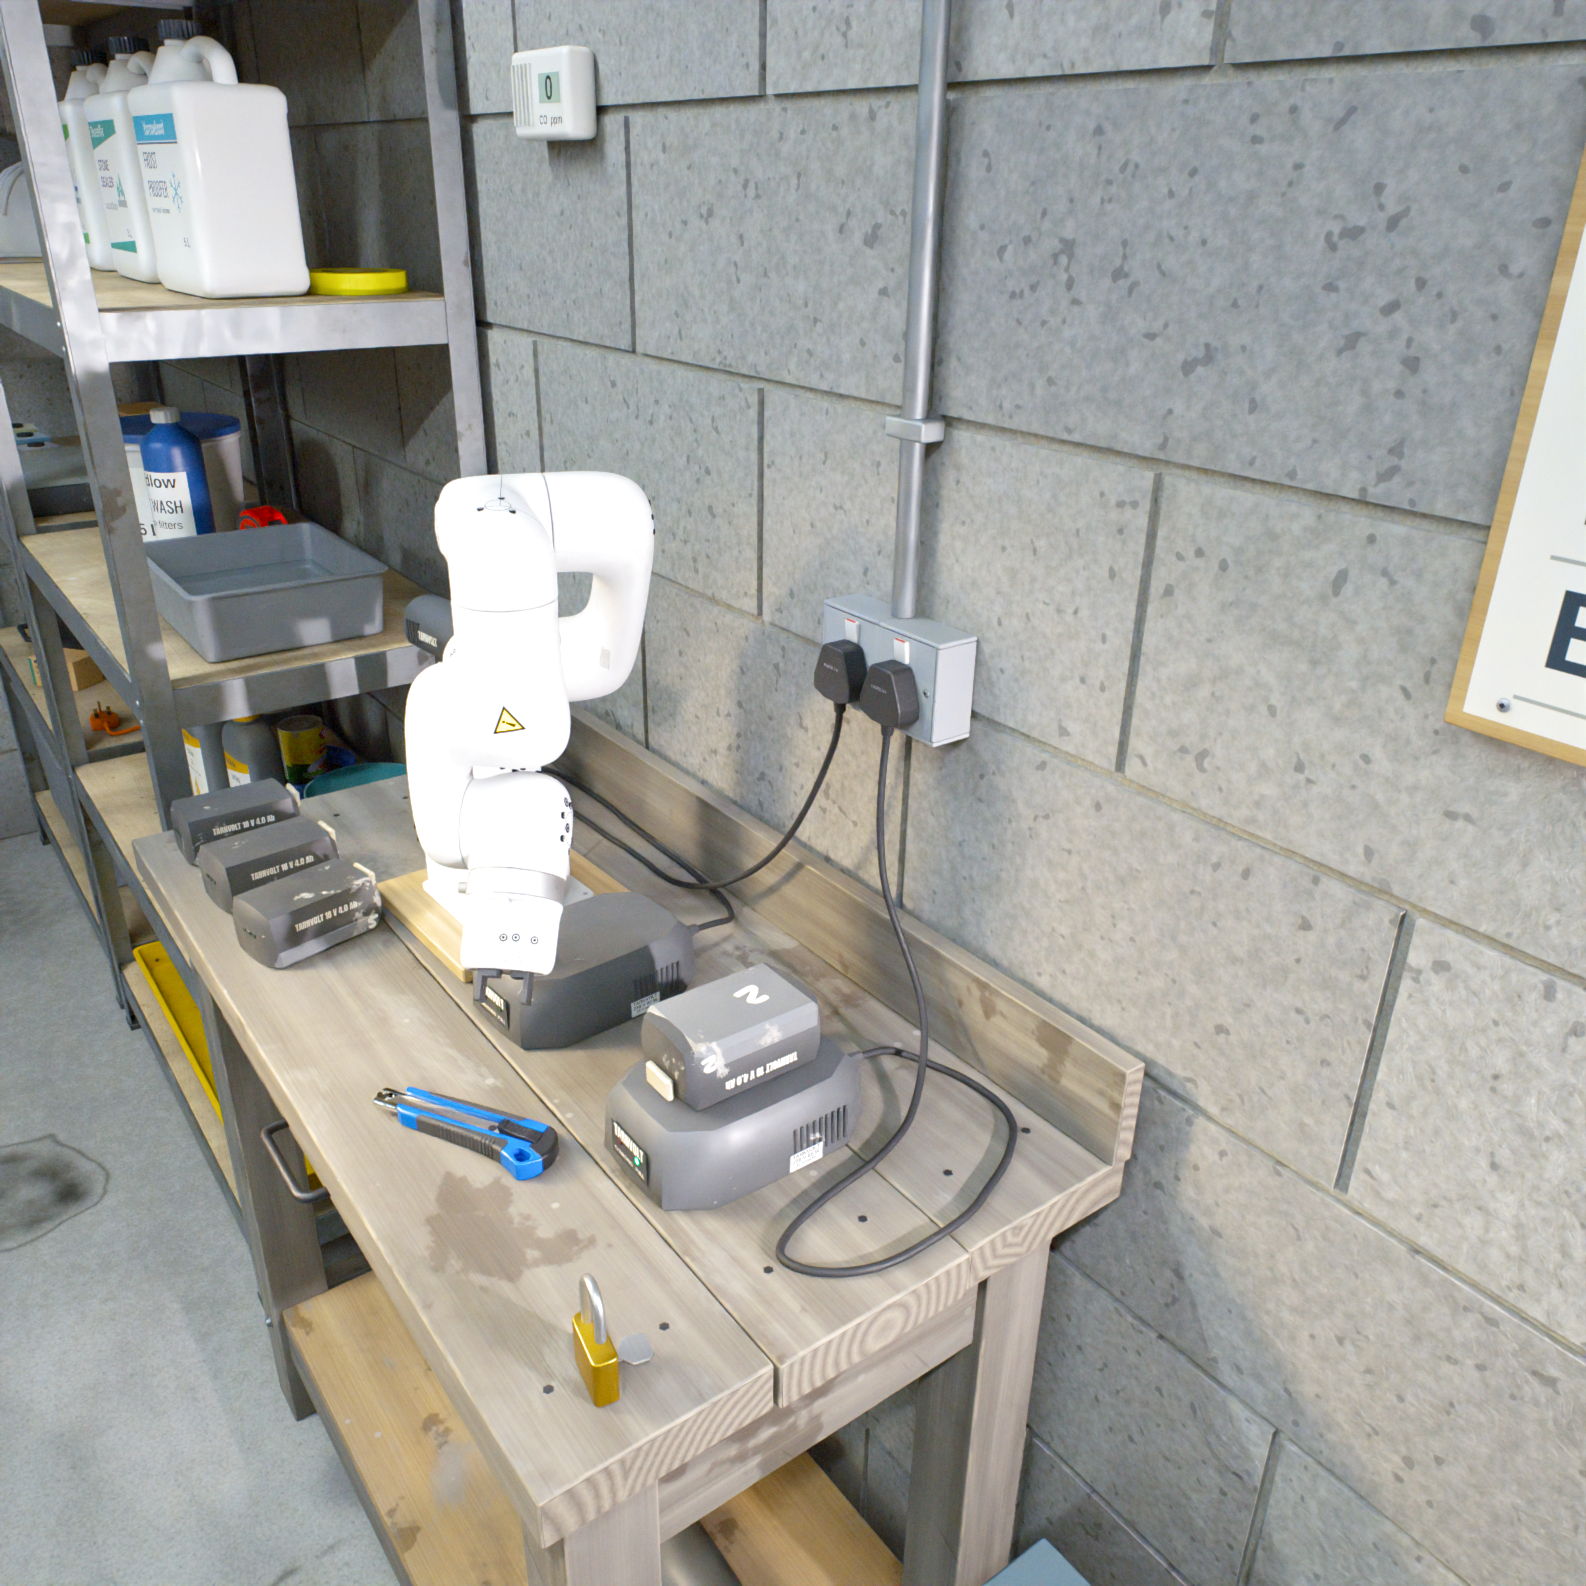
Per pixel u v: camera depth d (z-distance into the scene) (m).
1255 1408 0.984
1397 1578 0.914
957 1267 0.903
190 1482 1.662
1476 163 0.653
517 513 0.954
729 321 1.192
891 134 0.973
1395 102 0.677
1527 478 0.651
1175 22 0.766
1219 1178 0.958
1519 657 0.675
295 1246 1.643
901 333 1.015
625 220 1.291
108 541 1.425
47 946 2.804
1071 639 0.949
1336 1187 0.883
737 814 1.328
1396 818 0.774
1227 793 0.869
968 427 0.990
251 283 1.506
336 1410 1.529
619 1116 0.961
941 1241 0.918
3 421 2.088
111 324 1.358
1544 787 0.700
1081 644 0.942
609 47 1.239
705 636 1.357
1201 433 0.818
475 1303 0.860
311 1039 1.120
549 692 0.993
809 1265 0.888
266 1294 1.673
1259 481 0.802
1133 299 0.835
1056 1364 1.172
